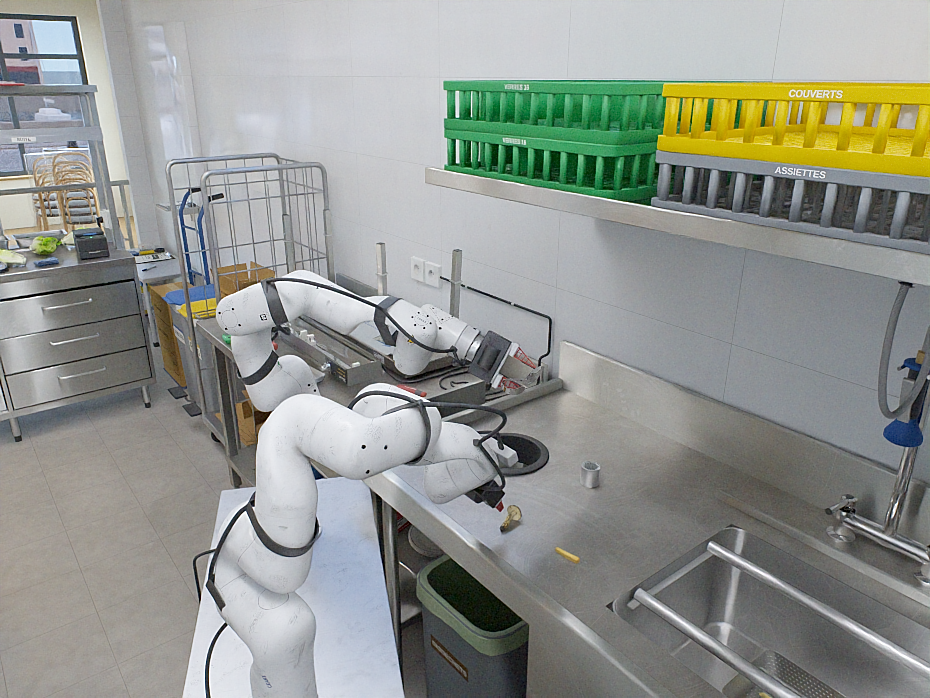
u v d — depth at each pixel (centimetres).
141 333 382.4
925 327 133.3
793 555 140.3
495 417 196.4
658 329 184.4
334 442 90.6
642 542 144.1
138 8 479.6
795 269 151.1
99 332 368.8
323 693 121.6
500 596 133.5
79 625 242.8
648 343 188.2
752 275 159.4
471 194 234.4
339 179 305.6
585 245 198.4
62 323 356.5
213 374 359.6
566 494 160.5
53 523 297.8
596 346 203.9
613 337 197.8
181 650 232.4
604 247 192.9
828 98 88.4
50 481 328.4
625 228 185.6
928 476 138.9
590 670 116.2
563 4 185.3
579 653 117.6
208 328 279.0
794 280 151.8
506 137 137.5
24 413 359.2
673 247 174.8
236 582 102.9
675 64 163.0
